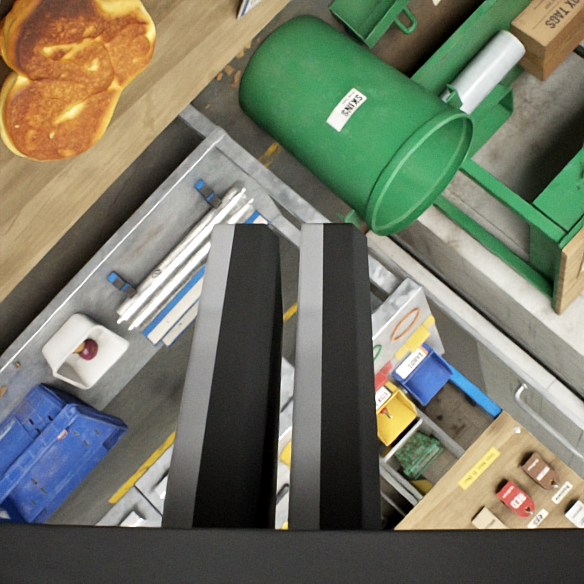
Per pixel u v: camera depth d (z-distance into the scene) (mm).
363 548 75
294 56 2415
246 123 2672
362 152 2310
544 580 73
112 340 2427
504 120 3218
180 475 96
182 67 919
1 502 2271
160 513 2035
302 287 121
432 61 2774
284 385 2039
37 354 2271
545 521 2377
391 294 2017
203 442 99
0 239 890
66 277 2524
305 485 94
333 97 2352
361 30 2755
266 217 2680
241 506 93
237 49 965
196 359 110
